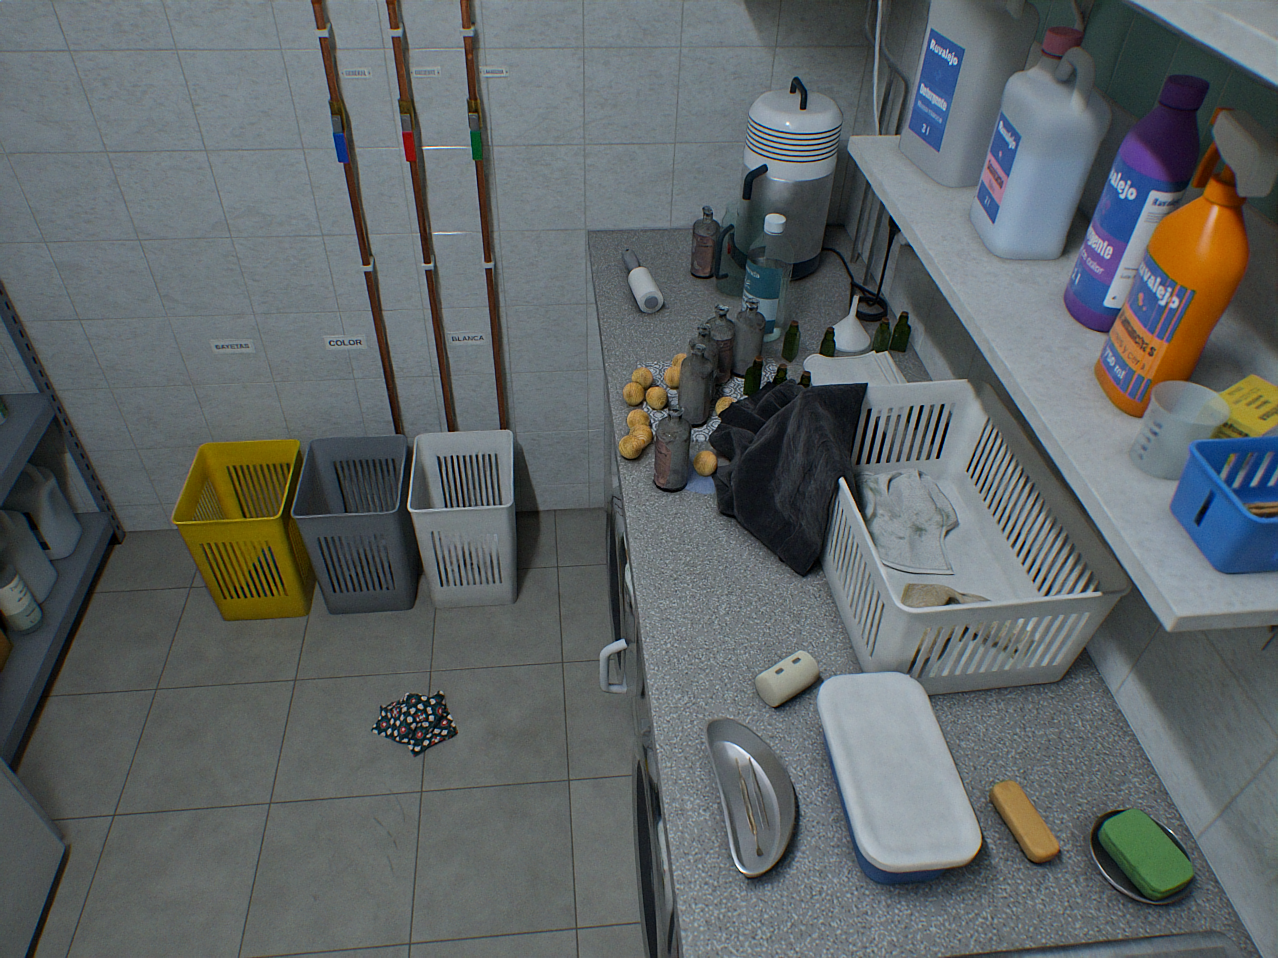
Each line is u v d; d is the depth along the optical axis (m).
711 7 1.880
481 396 2.477
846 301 1.969
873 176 1.337
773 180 1.868
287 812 2.050
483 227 2.101
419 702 2.191
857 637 1.258
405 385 2.428
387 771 2.130
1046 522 1.279
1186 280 0.820
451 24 1.853
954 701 1.224
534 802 2.082
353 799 2.077
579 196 2.124
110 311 2.201
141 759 2.137
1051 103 1.036
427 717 2.180
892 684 1.142
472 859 1.982
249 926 1.868
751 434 1.508
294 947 1.840
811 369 1.723
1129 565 0.786
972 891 1.036
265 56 1.858
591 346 2.404
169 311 2.217
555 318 2.336
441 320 2.308
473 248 2.185
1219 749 1.043
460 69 1.912
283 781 2.105
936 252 1.158
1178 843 1.066
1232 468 0.800
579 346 2.400
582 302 2.313
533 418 2.544
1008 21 1.155
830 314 1.929
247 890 1.921
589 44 1.904
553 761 2.160
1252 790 0.996
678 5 1.871
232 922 1.873
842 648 1.284
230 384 2.373
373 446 2.447
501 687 2.309
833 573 1.338
